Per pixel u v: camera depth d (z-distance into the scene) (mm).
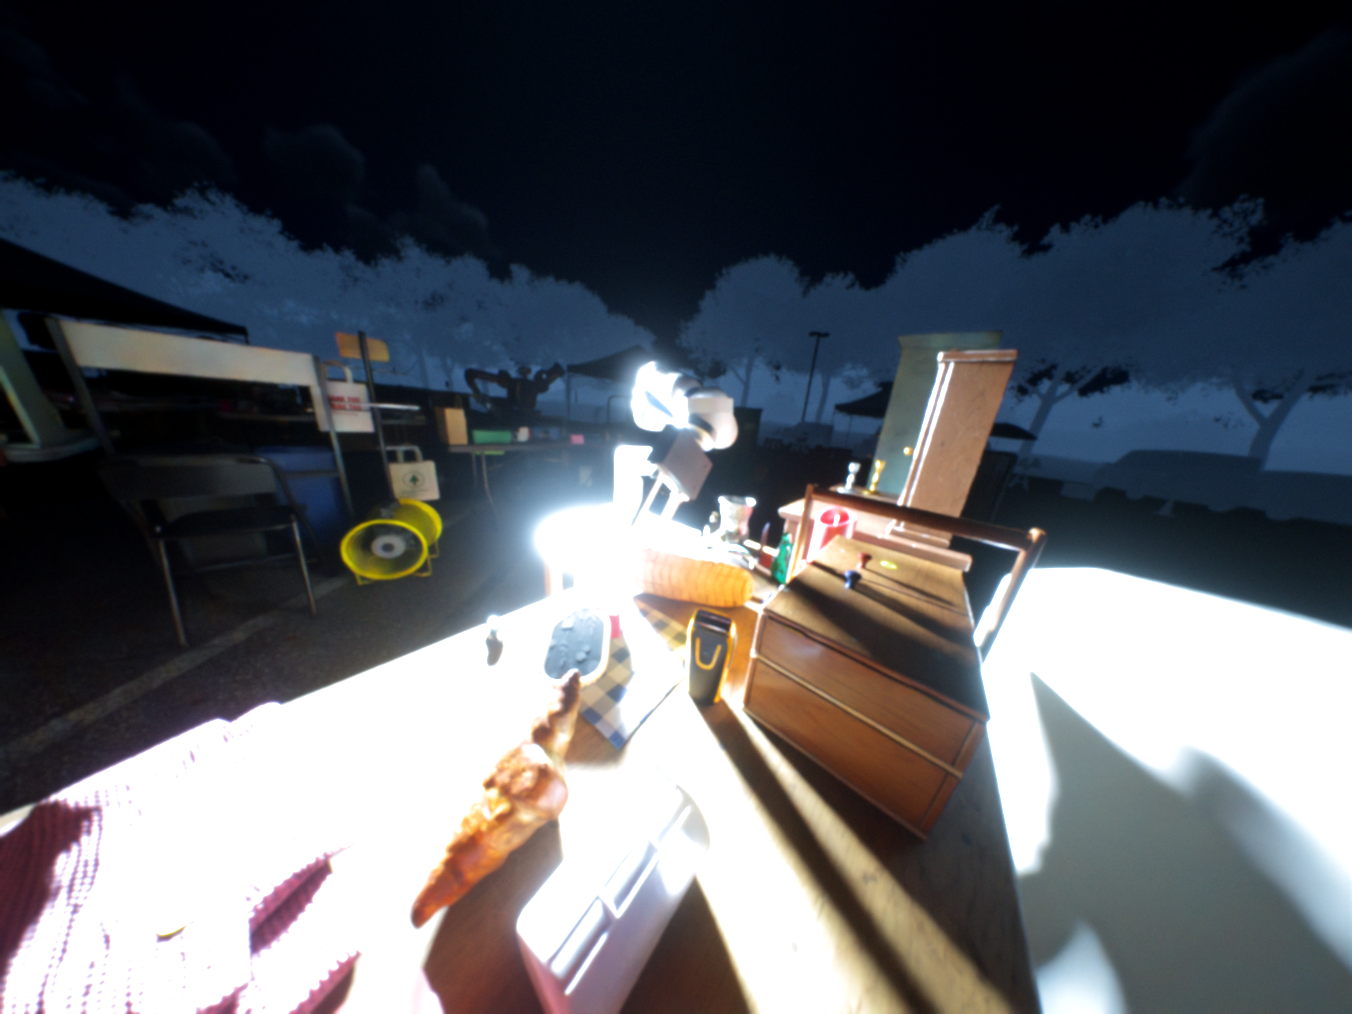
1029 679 541
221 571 1625
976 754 331
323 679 1097
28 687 943
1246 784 343
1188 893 375
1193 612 446
